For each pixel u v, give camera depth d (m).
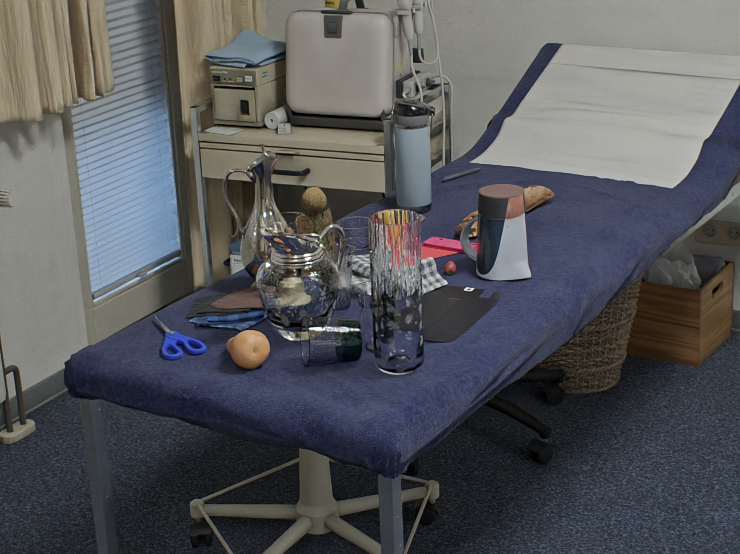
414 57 4.109
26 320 3.876
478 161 3.689
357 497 3.393
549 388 3.802
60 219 3.944
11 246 3.787
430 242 3.069
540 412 3.785
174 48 4.427
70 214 3.978
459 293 2.797
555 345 2.744
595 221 3.193
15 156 3.757
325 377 2.453
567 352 3.814
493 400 3.599
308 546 3.192
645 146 3.591
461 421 2.464
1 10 3.441
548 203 3.334
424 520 3.246
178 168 4.527
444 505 3.340
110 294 4.319
